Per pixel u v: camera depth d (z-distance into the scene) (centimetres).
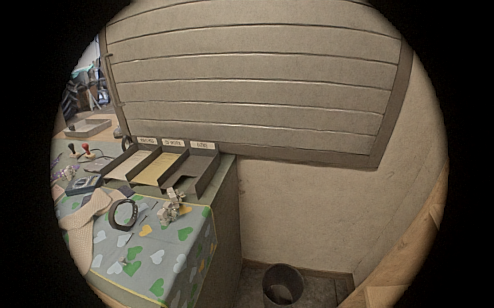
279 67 52.2
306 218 89.0
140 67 59.5
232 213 78.9
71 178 58.7
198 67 56.5
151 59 57.4
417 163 61.8
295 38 47.0
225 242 71.4
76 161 70.3
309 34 45.7
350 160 63.6
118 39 54.7
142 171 58.5
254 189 85.1
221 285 71.0
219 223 60.5
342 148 62.1
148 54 56.5
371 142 58.6
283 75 53.2
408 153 60.7
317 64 49.6
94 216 44.7
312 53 48.3
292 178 77.3
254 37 48.9
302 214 88.0
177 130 71.4
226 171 63.9
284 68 52.0
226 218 69.3
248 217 97.1
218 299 67.9
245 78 55.9
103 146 82.4
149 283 31.4
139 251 37.1
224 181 61.4
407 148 59.8
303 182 77.4
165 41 53.4
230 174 68.6
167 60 56.8
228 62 54.0
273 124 62.4
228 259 79.9
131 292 29.5
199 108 64.4
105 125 102.6
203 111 64.7
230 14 46.4
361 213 80.6
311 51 48.0
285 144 65.6
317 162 70.8
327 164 70.4
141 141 69.3
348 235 90.4
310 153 65.3
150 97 65.5
